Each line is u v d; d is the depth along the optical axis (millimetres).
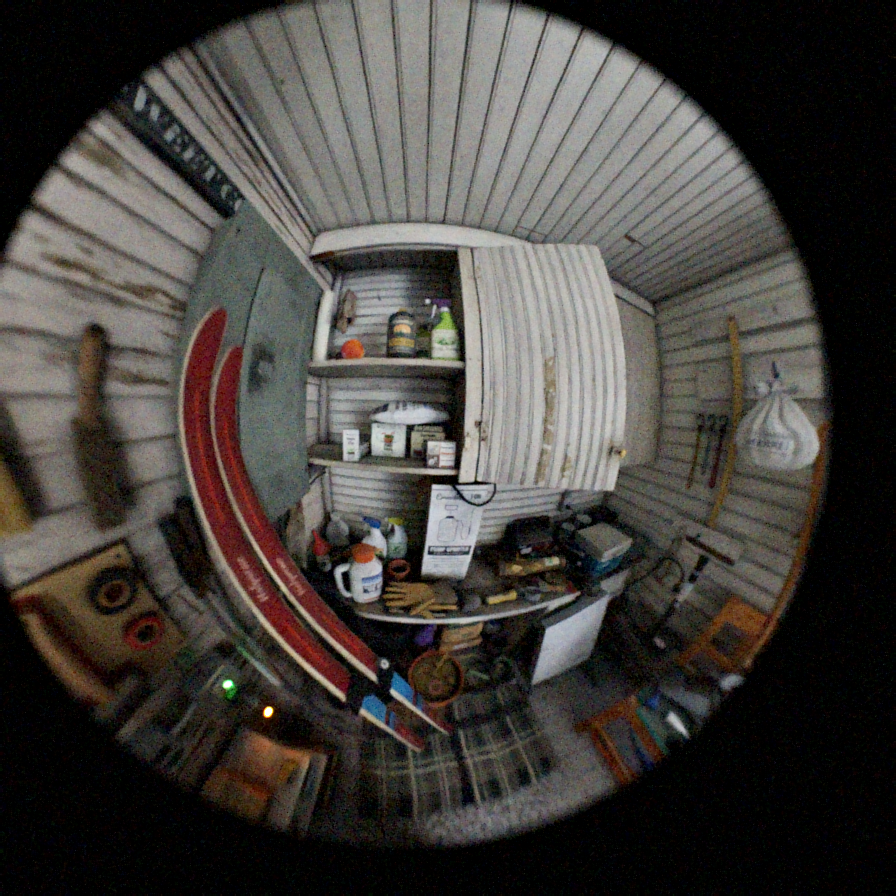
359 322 803
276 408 390
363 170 255
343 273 785
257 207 220
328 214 413
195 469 155
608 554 378
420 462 623
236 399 263
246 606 252
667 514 307
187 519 167
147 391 133
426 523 700
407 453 742
